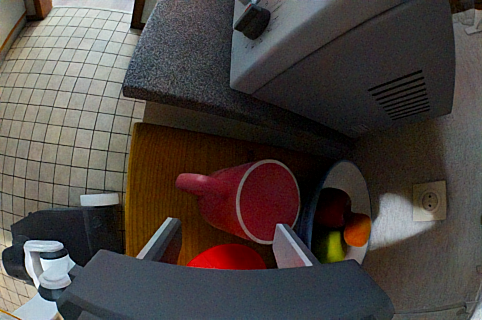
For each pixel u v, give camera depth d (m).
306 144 0.397
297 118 0.298
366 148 0.397
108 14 0.849
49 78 0.623
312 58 0.150
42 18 0.491
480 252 0.106
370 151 0.387
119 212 0.819
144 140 0.200
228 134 0.338
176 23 0.199
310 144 0.396
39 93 0.584
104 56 0.847
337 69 0.160
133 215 0.179
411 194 0.286
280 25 0.136
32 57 0.517
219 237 0.232
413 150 0.292
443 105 0.173
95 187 0.766
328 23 0.107
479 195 0.142
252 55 0.171
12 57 0.390
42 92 0.597
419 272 0.223
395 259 0.284
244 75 0.185
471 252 0.127
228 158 0.260
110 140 0.847
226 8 0.255
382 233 0.329
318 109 0.254
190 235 0.212
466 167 0.178
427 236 0.234
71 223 0.548
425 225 0.244
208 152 0.244
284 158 0.321
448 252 0.179
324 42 0.128
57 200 0.622
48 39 0.580
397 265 0.275
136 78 0.165
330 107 0.245
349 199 0.275
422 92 0.162
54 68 0.640
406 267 0.254
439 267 0.186
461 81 0.175
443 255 0.187
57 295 0.182
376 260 0.323
